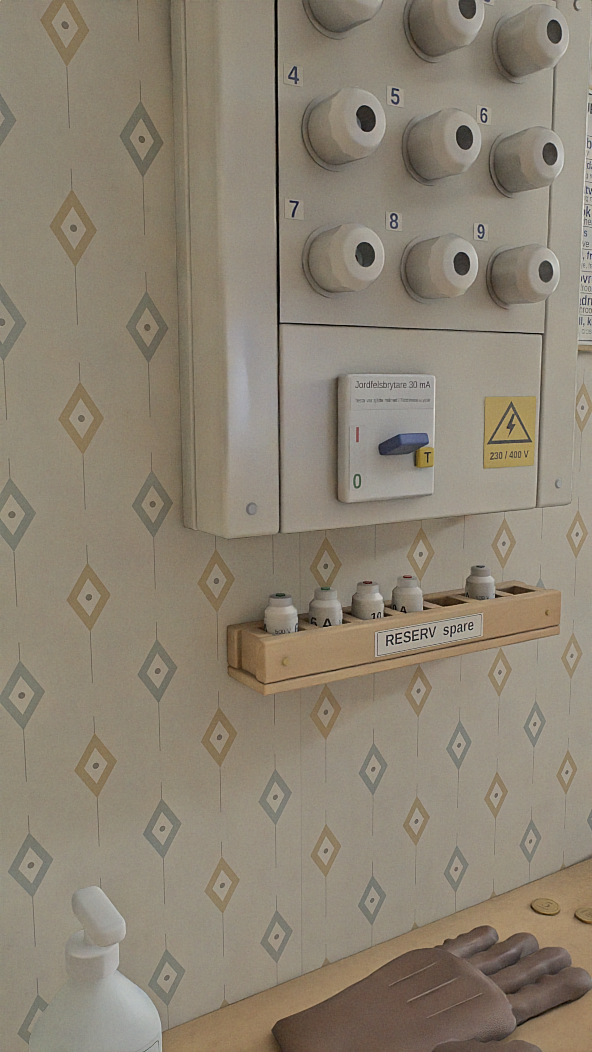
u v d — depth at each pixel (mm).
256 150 510
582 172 649
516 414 644
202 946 634
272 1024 628
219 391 522
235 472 530
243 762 633
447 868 755
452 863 757
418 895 741
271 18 505
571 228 650
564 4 619
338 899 695
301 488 555
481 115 593
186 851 617
